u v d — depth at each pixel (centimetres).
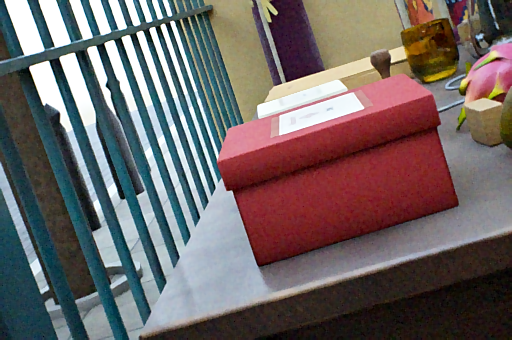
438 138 73.8
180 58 173.7
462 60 156.4
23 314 64.8
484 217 69.8
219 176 177.6
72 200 92.8
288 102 121.8
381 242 71.9
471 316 72.2
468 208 73.3
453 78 140.4
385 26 227.8
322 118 78.0
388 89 82.4
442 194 74.6
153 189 124.7
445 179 74.3
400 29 227.7
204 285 76.0
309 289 67.8
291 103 120.1
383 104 75.1
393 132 73.4
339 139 73.6
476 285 71.7
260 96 233.5
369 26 228.1
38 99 91.2
